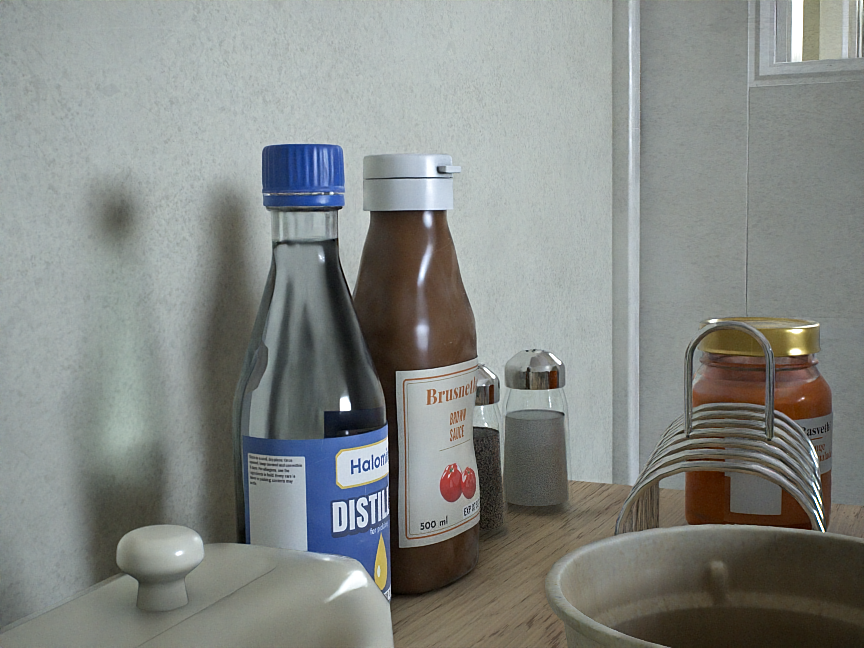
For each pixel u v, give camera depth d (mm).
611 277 1172
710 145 1197
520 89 927
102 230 490
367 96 698
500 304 902
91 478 488
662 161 1219
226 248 571
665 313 1233
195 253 549
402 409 499
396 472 504
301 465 432
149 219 518
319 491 434
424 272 505
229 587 336
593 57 1098
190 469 550
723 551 301
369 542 446
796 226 1170
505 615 485
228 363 576
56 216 466
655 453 487
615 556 292
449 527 516
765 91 1169
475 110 846
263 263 601
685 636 297
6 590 447
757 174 1180
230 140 572
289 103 619
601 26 1118
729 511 577
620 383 1181
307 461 432
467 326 525
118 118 497
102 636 299
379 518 451
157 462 528
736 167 1188
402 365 496
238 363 583
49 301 463
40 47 455
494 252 887
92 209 484
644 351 1247
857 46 2254
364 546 444
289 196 438
